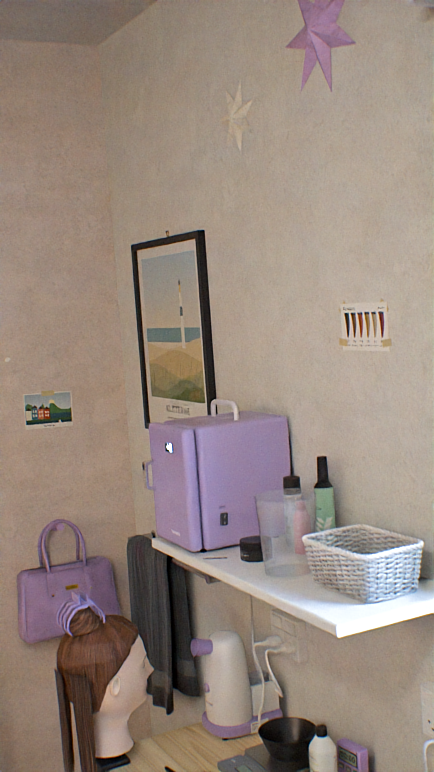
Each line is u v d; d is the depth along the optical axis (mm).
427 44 1600
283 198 2046
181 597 2632
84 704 1986
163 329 2642
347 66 1800
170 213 2551
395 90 1685
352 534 1809
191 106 2380
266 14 2032
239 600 2422
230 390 2350
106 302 2928
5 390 2796
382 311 1780
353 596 1655
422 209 1653
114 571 2981
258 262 2167
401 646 1835
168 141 2517
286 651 2141
